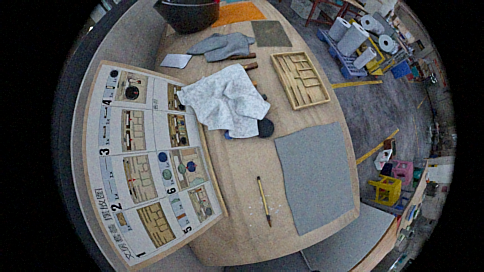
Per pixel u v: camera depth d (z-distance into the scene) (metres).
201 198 0.267
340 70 1.282
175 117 0.274
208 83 0.298
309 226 0.307
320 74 0.379
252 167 0.335
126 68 0.152
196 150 0.309
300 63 0.377
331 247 0.590
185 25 0.334
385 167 1.031
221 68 0.375
